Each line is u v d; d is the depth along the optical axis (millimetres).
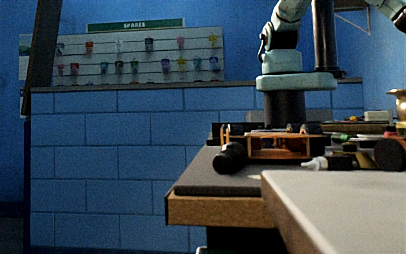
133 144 2983
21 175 4822
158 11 4705
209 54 4531
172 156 2923
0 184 4859
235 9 4545
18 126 4888
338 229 236
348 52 2997
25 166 3154
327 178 441
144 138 2972
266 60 1301
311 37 4151
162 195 2910
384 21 2338
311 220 257
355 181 419
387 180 425
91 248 2969
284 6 1228
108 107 3043
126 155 2984
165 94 2975
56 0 3512
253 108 2853
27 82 3212
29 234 3097
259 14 4493
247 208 536
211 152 1154
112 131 3020
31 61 3222
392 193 350
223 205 542
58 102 3119
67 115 3098
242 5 4536
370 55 2571
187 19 4634
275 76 1266
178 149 2920
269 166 784
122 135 3004
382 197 333
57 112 3113
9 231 4150
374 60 2510
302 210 286
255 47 4467
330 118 2102
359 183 406
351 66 2944
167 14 4682
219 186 556
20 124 4885
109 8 4817
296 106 1257
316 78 1216
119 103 3032
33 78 3260
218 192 554
